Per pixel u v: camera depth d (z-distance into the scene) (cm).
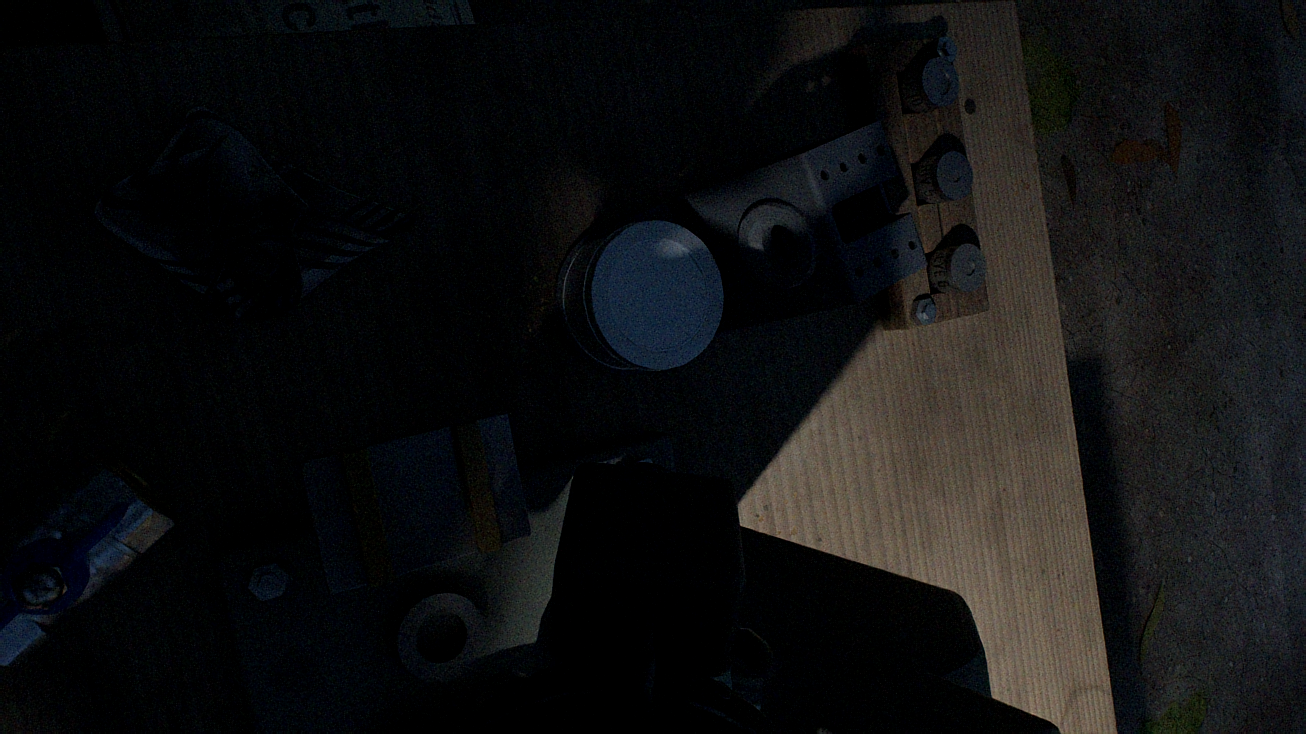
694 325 42.2
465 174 41.5
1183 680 192.8
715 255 44.8
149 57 36.0
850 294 41.1
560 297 43.0
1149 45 186.4
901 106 50.5
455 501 36.8
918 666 23.6
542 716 13.3
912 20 52.8
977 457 55.3
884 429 52.2
